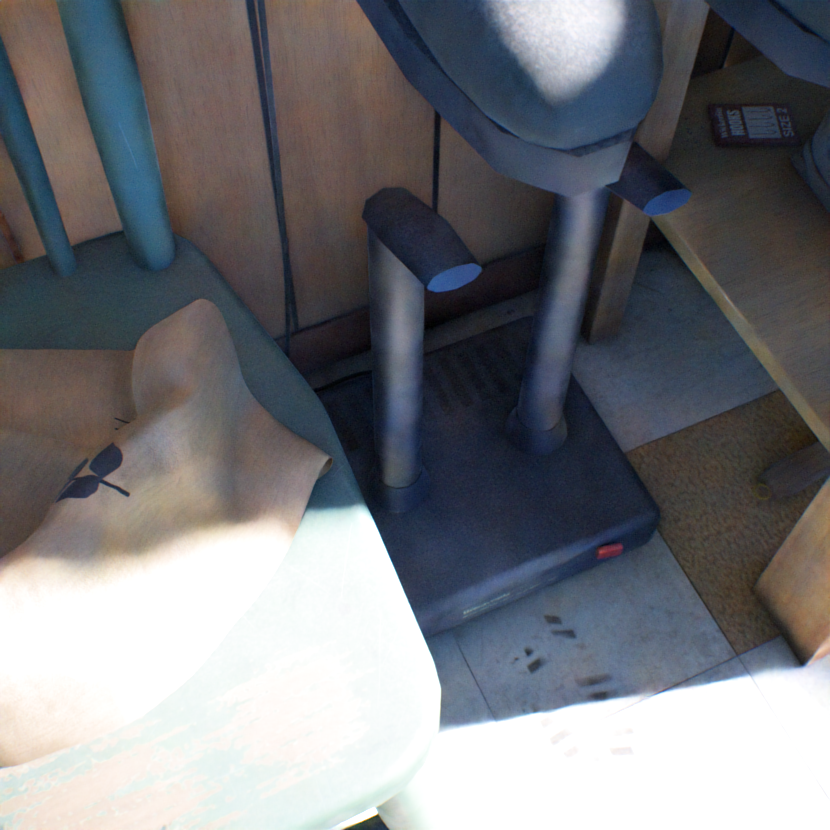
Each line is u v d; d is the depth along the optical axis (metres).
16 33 0.709
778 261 0.897
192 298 0.640
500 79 0.394
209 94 0.814
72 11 0.539
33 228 0.845
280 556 0.551
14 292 0.642
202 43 0.775
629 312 1.194
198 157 0.858
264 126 0.862
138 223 0.626
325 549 0.555
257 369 0.613
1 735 0.468
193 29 0.763
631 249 1.050
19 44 0.716
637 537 1.001
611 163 0.422
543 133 0.402
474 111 0.421
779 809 0.916
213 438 0.539
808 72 0.459
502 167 0.429
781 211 0.926
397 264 0.707
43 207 0.614
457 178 1.012
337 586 0.544
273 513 0.561
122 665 0.491
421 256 0.636
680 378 1.148
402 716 0.509
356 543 0.556
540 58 0.389
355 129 0.906
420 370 0.831
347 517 0.564
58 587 0.458
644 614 1.008
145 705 0.507
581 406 1.046
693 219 0.921
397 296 0.735
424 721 0.509
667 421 1.120
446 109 0.437
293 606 0.538
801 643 0.966
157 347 0.553
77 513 0.468
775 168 0.953
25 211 0.828
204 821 0.484
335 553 0.553
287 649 0.526
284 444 0.573
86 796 0.490
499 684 0.973
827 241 0.908
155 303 0.638
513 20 0.389
